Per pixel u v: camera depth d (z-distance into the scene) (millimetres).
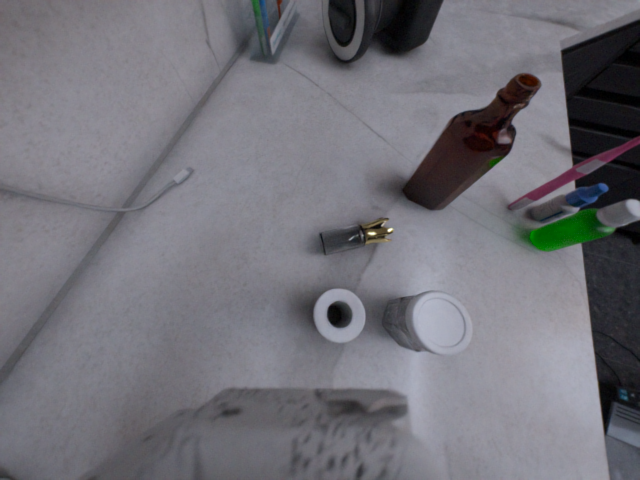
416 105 365
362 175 314
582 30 439
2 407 215
